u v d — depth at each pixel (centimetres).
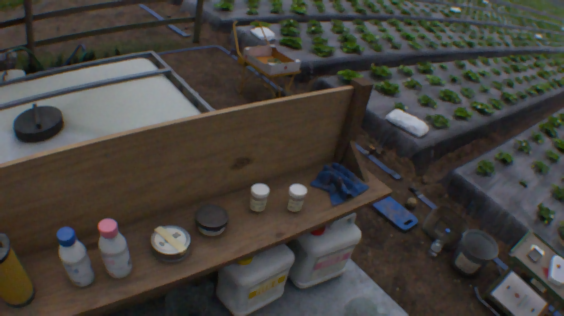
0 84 136.0
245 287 98.6
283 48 446.2
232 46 493.9
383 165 331.6
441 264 248.0
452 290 229.6
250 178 101.4
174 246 78.9
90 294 68.8
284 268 105.6
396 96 385.7
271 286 108.5
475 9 1083.0
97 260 76.0
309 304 118.7
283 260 104.0
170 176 84.9
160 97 140.1
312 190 105.6
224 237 87.8
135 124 123.8
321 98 97.5
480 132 380.7
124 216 83.9
